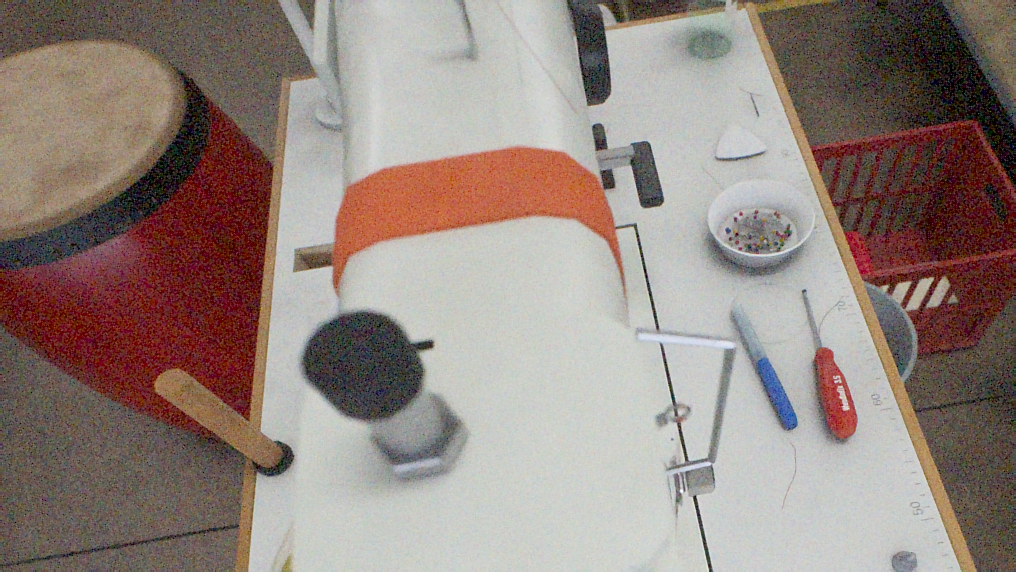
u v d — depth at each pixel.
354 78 0.197
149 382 1.053
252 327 1.065
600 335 0.150
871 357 0.458
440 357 0.150
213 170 0.942
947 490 1.229
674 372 0.462
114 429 1.398
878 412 0.440
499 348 0.150
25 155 0.881
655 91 0.584
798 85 1.711
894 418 0.437
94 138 0.886
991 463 1.246
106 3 2.057
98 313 0.925
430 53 0.195
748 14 0.622
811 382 0.452
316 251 0.539
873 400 0.444
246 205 0.994
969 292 1.174
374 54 0.197
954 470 1.244
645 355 0.470
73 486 1.346
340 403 0.109
